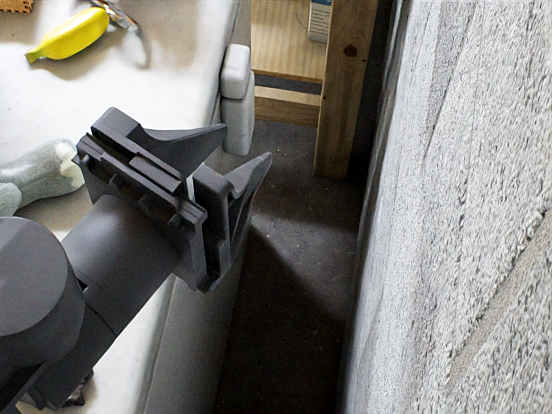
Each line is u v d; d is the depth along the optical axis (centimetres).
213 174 49.9
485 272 35.3
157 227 51.4
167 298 99.1
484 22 47.3
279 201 195.4
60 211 99.0
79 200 99.6
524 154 31.5
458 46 58.6
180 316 110.8
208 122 108.3
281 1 187.3
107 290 49.8
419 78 87.8
